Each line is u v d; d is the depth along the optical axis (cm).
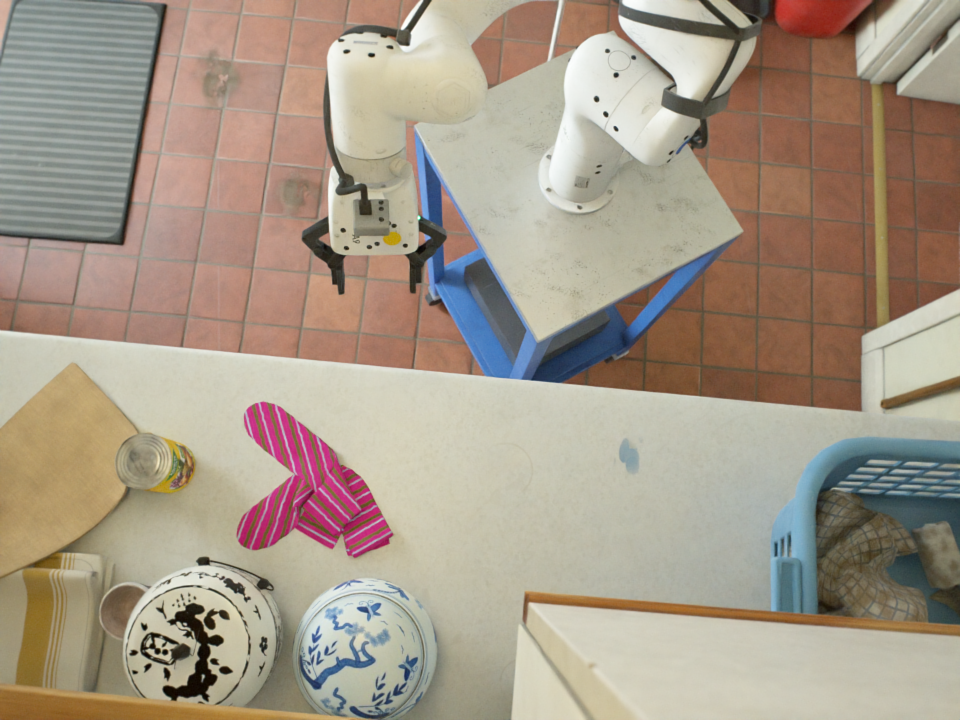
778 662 37.0
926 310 186.3
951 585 109.1
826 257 221.6
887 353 205.2
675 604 62.2
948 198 226.9
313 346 210.5
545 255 119.4
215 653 91.9
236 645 92.2
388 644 94.9
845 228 223.6
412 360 210.8
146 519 111.8
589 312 117.9
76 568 106.8
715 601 112.8
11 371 115.2
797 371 214.6
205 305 211.5
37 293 210.2
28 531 108.6
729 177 225.2
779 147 227.8
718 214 121.9
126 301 210.8
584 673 32.9
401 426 116.0
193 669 91.4
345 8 231.0
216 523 112.1
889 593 107.3
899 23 210.3
